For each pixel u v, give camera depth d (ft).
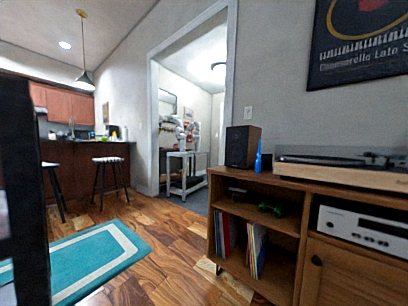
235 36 3.802
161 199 6.921
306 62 2.920
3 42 8.496
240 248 3.178
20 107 1.007
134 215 5.338
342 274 1.642
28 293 1.125
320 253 1.733
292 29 3.035
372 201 1.385
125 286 2.708
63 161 6.224
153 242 3.923
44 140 5.107
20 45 8.878
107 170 7.672
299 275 1.905
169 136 9.421
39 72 9.721
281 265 2.756
